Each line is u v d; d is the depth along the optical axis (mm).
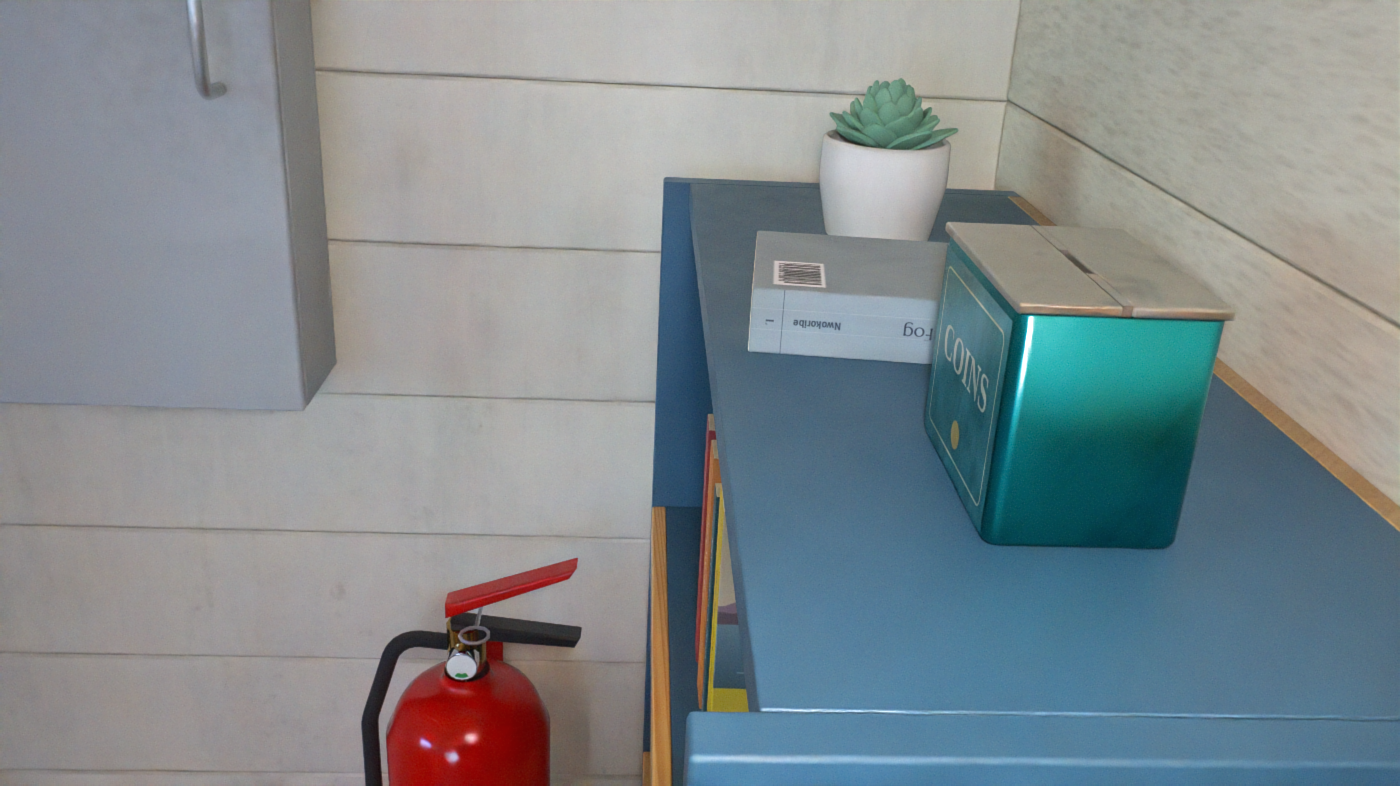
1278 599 393
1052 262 424
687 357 971
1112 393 393
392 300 1024
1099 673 349
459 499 1100
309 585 1128
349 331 1033
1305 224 537
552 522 1114
